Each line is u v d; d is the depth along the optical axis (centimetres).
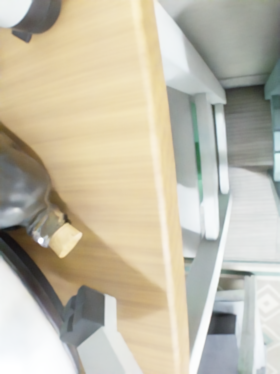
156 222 12.3
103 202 13.2
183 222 54.0
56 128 13.0
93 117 12.0
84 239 14.4
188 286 38.8
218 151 87.7
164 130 12.1
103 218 13.4
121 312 14.9
